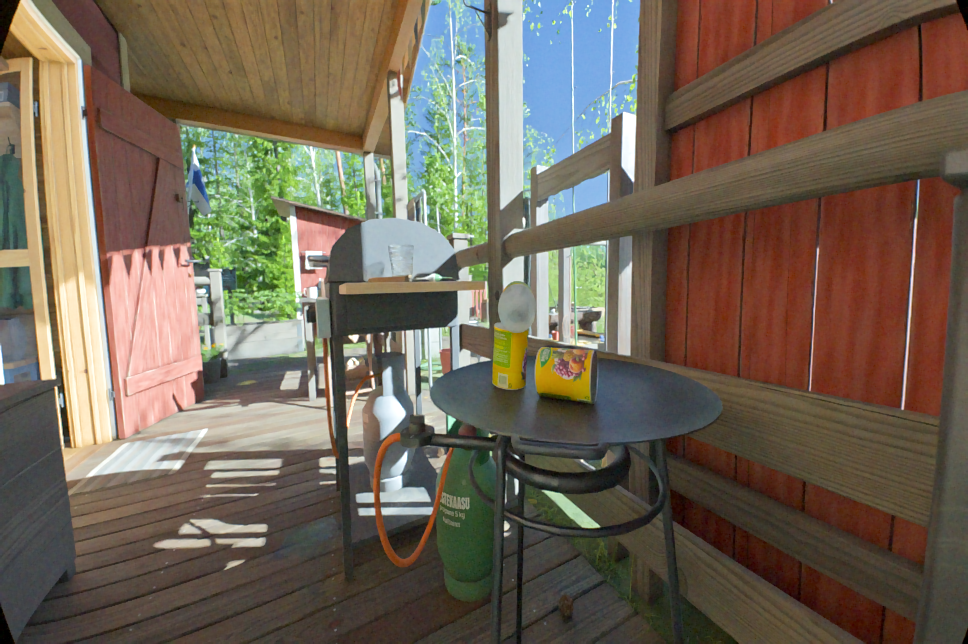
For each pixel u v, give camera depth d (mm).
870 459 529
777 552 825
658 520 859
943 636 162
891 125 475
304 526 1477
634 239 1041
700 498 938
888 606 636
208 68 3345
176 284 3039
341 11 2695
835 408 561
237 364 5020
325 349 1156
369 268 1150
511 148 1403
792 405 609
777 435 631
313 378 3169
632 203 844
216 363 4013
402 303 1191
